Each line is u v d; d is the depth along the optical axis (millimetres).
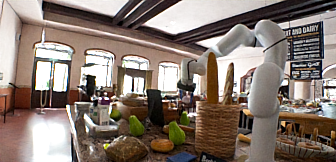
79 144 711
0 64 3694
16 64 5009
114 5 4910
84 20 5870
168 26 6624
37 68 5582
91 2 4669
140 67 8623
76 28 5922
